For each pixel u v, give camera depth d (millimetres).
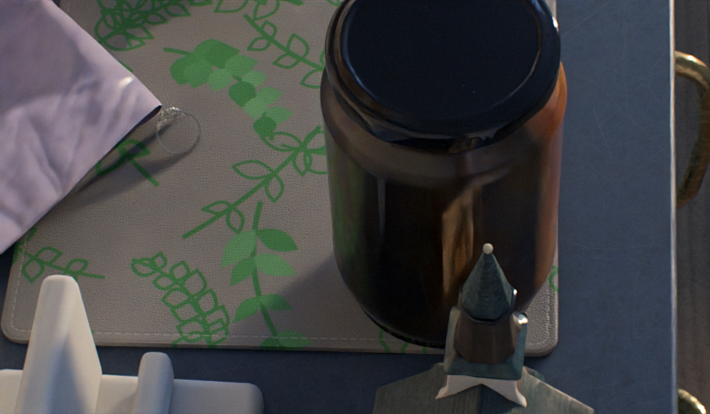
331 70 695
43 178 824
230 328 801
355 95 687
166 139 859
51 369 699
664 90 867
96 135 837
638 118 859
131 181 847
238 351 799
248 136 858
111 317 807
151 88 876
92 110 840
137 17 901
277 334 799
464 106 681
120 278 818
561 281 812
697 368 1708
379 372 790
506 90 685
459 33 701
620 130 856
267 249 823
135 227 833
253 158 851
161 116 849
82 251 827
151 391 750
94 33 897
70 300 717
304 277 814
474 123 678
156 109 862
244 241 826
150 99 853
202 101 871
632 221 827
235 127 861
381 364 792
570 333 797
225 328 801
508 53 694
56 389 698
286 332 799
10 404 770
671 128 855
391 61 695
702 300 1748
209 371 794
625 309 802
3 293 820
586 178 841
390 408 713
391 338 795
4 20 884
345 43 700
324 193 839
